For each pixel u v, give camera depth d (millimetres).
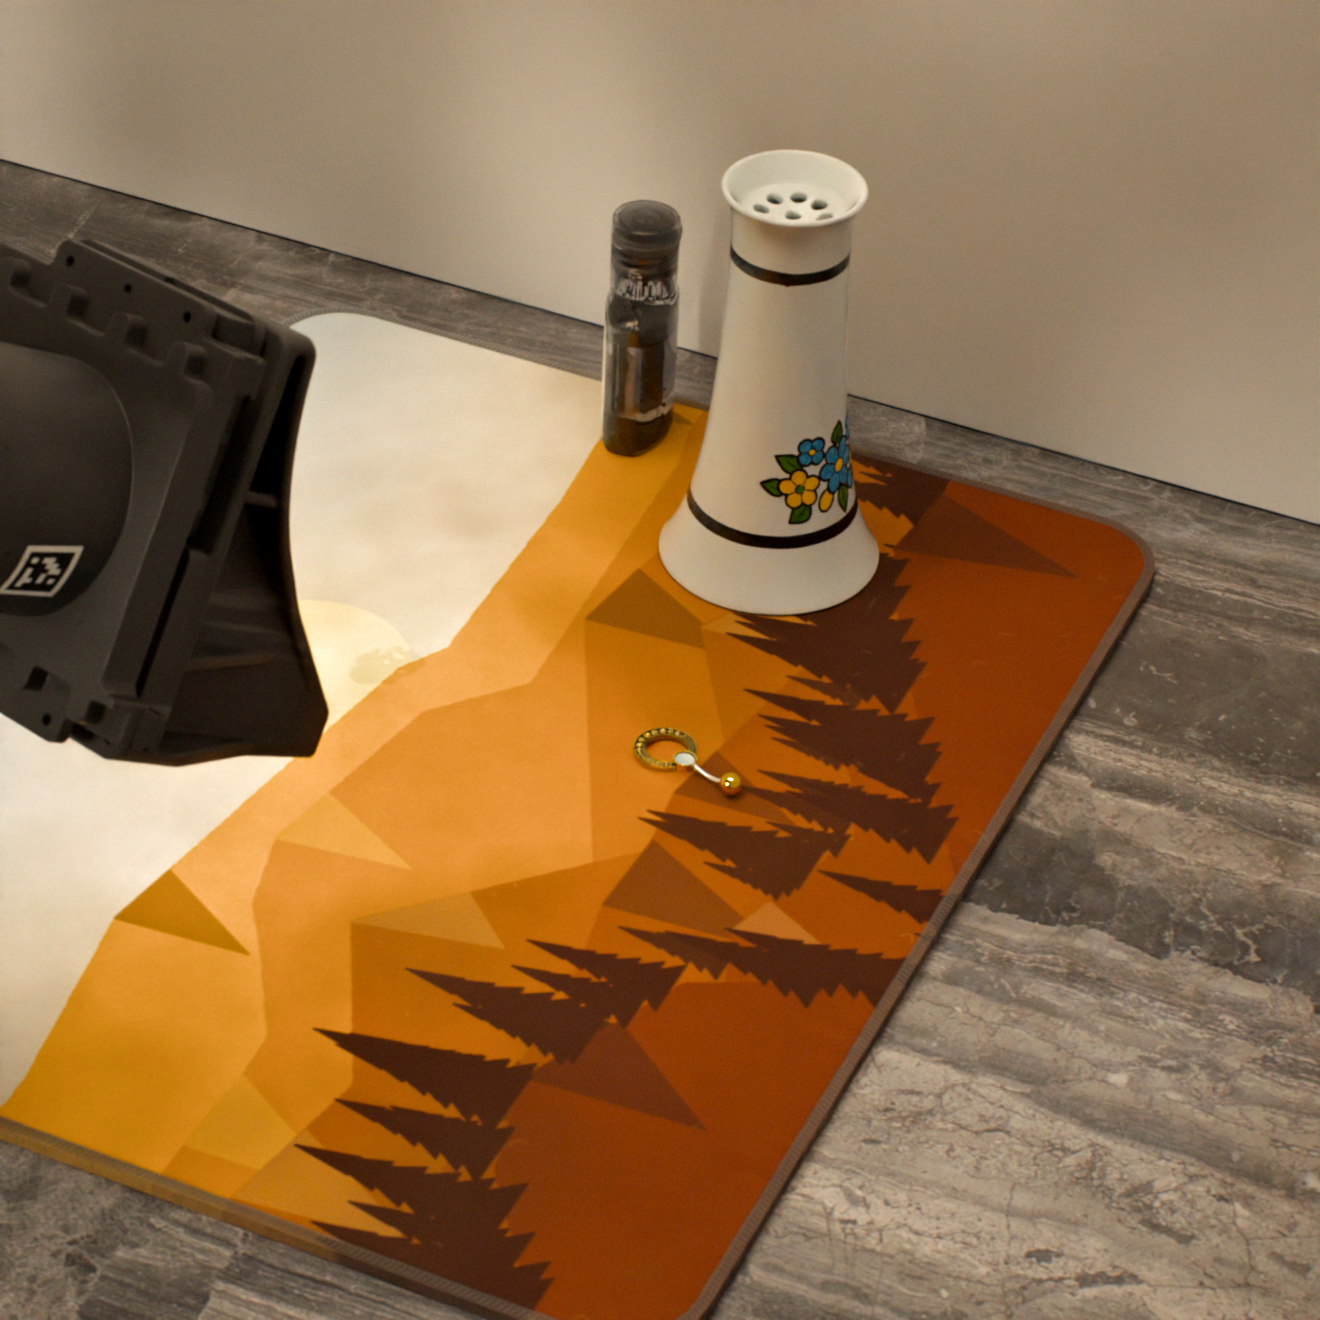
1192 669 1104
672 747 1062
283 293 1245
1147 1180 941
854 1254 918
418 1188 925
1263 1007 992
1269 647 1114
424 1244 911
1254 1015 990
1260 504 1168
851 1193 934
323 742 1058
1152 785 1062
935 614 1115
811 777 1054
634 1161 935
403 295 1247
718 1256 911
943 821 1041
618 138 1194
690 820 1037
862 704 1080
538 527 1142
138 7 1245
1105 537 1148
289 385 853
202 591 851
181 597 848
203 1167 928
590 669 1088
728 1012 978
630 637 1101
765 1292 907
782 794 1047
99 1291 900
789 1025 975
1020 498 1162
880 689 1086
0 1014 968
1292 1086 969
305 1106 946
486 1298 898
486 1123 943
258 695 905
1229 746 1077
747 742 1065
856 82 1147
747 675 1089
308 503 1147
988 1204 933
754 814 1040
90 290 857
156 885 1008
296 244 1269
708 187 1190
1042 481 1177
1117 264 1143
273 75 1237
